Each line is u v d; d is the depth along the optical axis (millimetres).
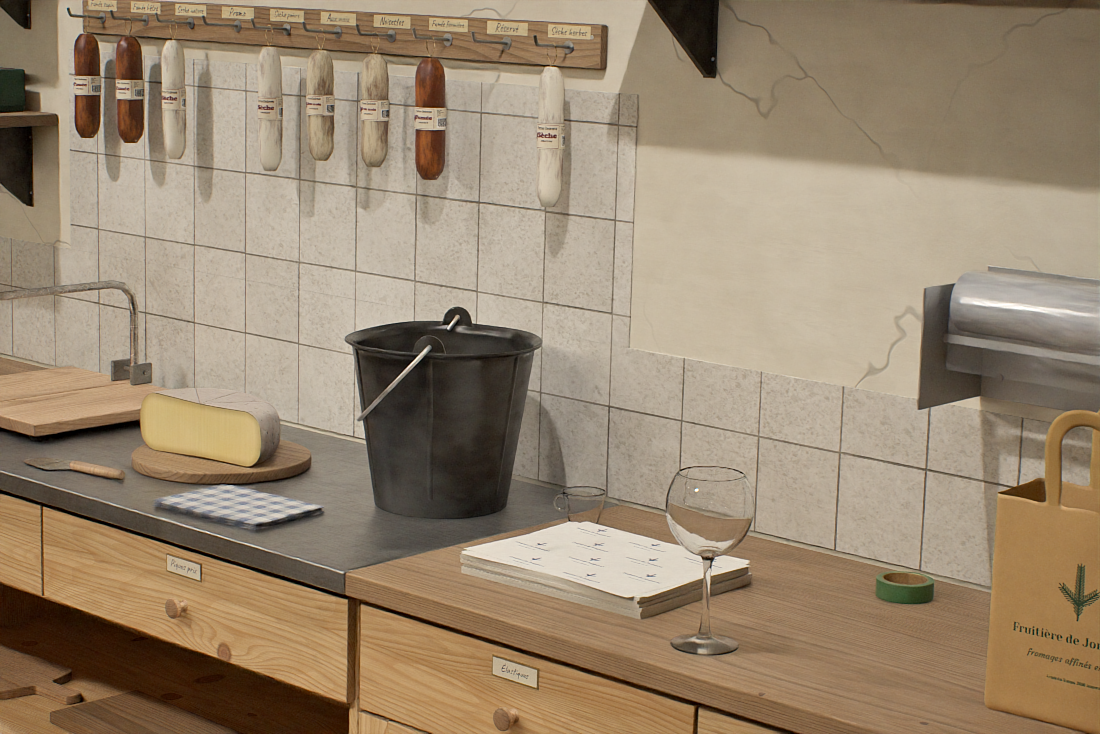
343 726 4017
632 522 3497
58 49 4519
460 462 3459
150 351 4425
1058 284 2966
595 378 3642
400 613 3143
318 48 3976
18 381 4294
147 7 4283
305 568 3231
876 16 3205
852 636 2936
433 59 3722
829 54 3267
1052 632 2596
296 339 4127
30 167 4623
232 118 4176
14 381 4293
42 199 4615
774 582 3181
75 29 4473
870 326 3274
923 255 3198
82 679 4234
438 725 3110
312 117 3914
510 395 3472
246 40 4102
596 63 3544
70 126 4516
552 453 3726
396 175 3899
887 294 3247
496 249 3758
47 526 3689
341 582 3182
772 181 3362
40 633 4508
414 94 3846
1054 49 3021
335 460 3866
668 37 3464
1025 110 3062
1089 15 2981
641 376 3576
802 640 2913
